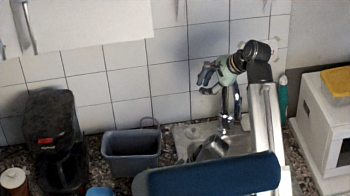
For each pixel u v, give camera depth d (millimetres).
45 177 1831
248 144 2051
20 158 1963
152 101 1991
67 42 1411
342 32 1928
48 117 1668
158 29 1783
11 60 1758
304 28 1888
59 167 1706
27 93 1866
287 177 1173
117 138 1870
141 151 1901
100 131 2050
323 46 1959
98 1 1344
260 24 1836
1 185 1856
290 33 1893
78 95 1913
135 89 1940
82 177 1826
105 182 1857
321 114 1784
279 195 1132
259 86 1268
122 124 2043
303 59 1986
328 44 1957
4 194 1822
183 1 1669
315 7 1832
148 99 1981
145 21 1410
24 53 1408
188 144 1984
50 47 1411
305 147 1995
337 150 1753
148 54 1845
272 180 667
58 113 1681
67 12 1349
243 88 2024
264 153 674
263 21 1829
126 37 1434
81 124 2009
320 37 1928
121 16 1386
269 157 672
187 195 655
